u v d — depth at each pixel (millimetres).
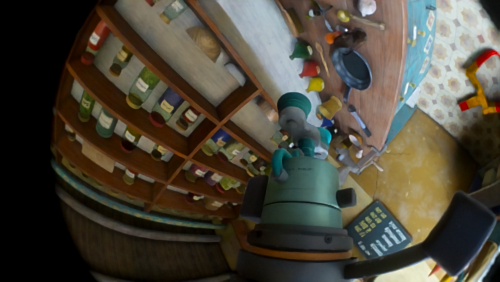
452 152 750
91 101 174
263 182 107
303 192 73
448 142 803
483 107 308
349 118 915
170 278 497
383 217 848
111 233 309
